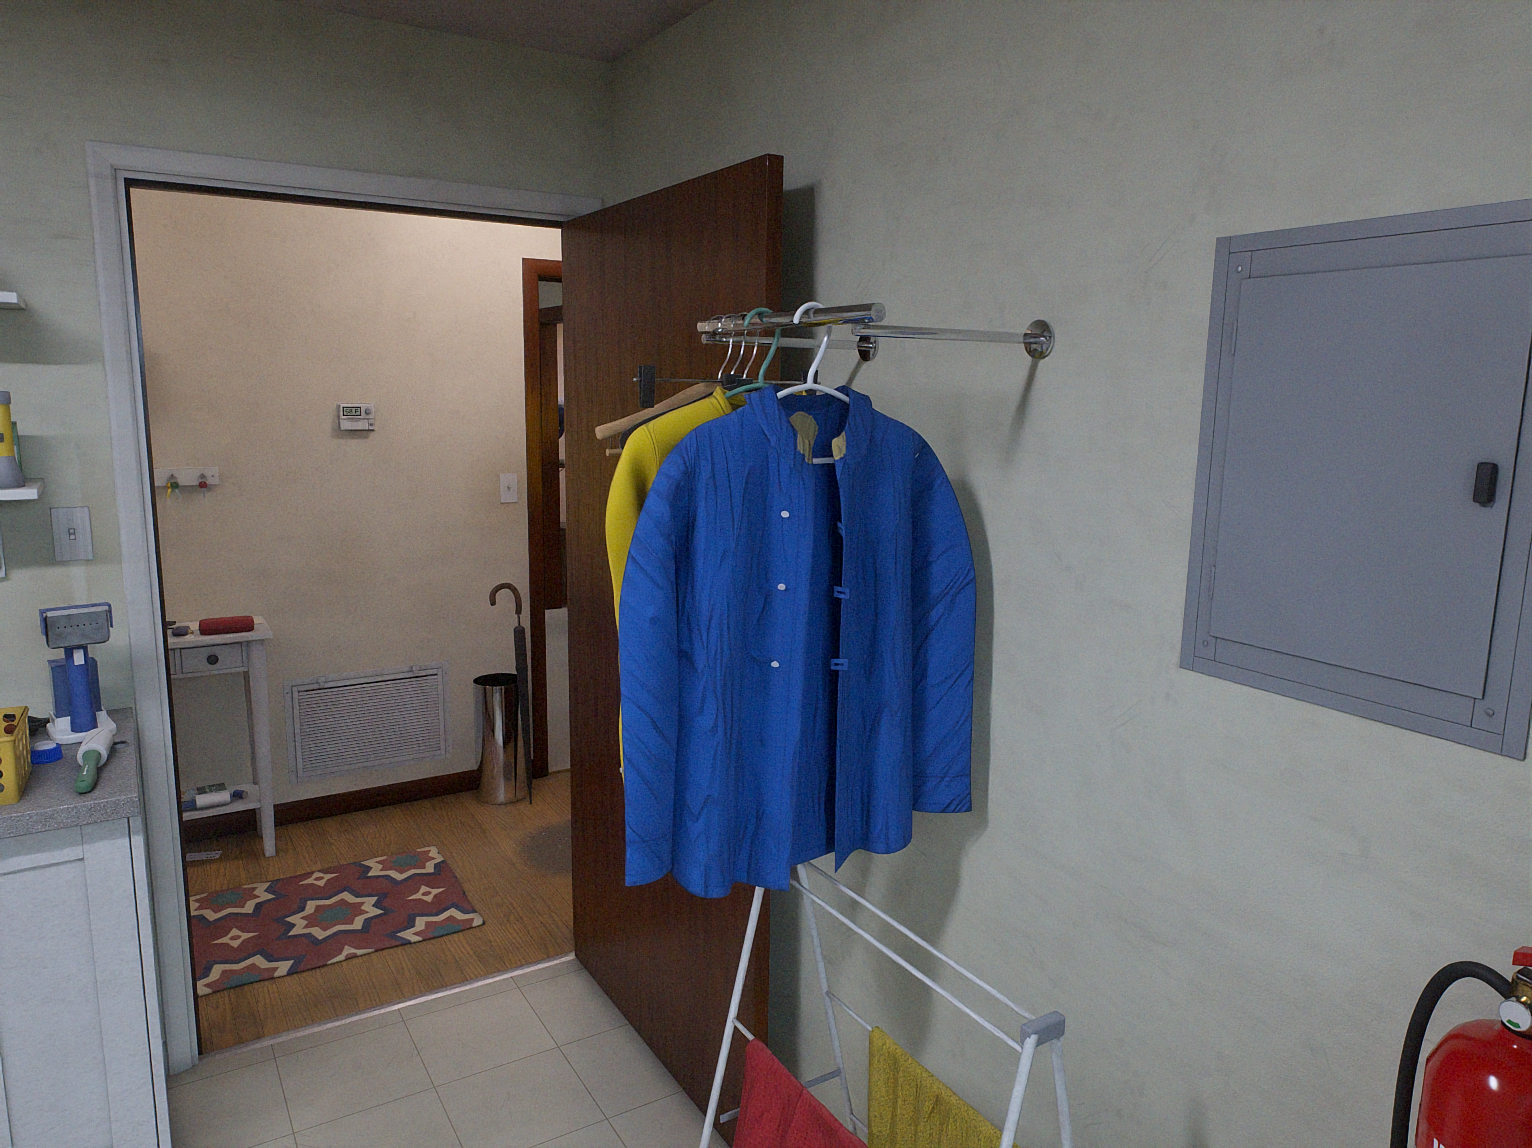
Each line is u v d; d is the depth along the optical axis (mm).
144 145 2207
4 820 1754
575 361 2681
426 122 2489
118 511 2272
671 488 1372
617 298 2435
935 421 1747
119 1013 1927
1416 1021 1042
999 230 1590
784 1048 2334
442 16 2373
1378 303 1120
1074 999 1581
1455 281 1055
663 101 2476
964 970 1394
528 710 4102
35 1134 1893
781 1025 2337
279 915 3242
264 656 3540
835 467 1482
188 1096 2432
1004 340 1492
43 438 2194
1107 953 1519
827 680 1615
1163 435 1370
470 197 2556
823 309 1430
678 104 2414
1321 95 1162
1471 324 1045
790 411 1492
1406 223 1093
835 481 1557
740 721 1504
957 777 1664
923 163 1723
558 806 4131
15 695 2238
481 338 4031
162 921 2443
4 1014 1839
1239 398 1266
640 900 2592
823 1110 1499
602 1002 2827
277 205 3602
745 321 1564
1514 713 1043
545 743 4419
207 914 3237
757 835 1551
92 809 1819
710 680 1437
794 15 1999
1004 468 1620
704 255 2072
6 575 2197
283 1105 2407
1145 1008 1468
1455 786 1099
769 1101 1599
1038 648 1588
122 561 2291
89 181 2155
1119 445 1432
